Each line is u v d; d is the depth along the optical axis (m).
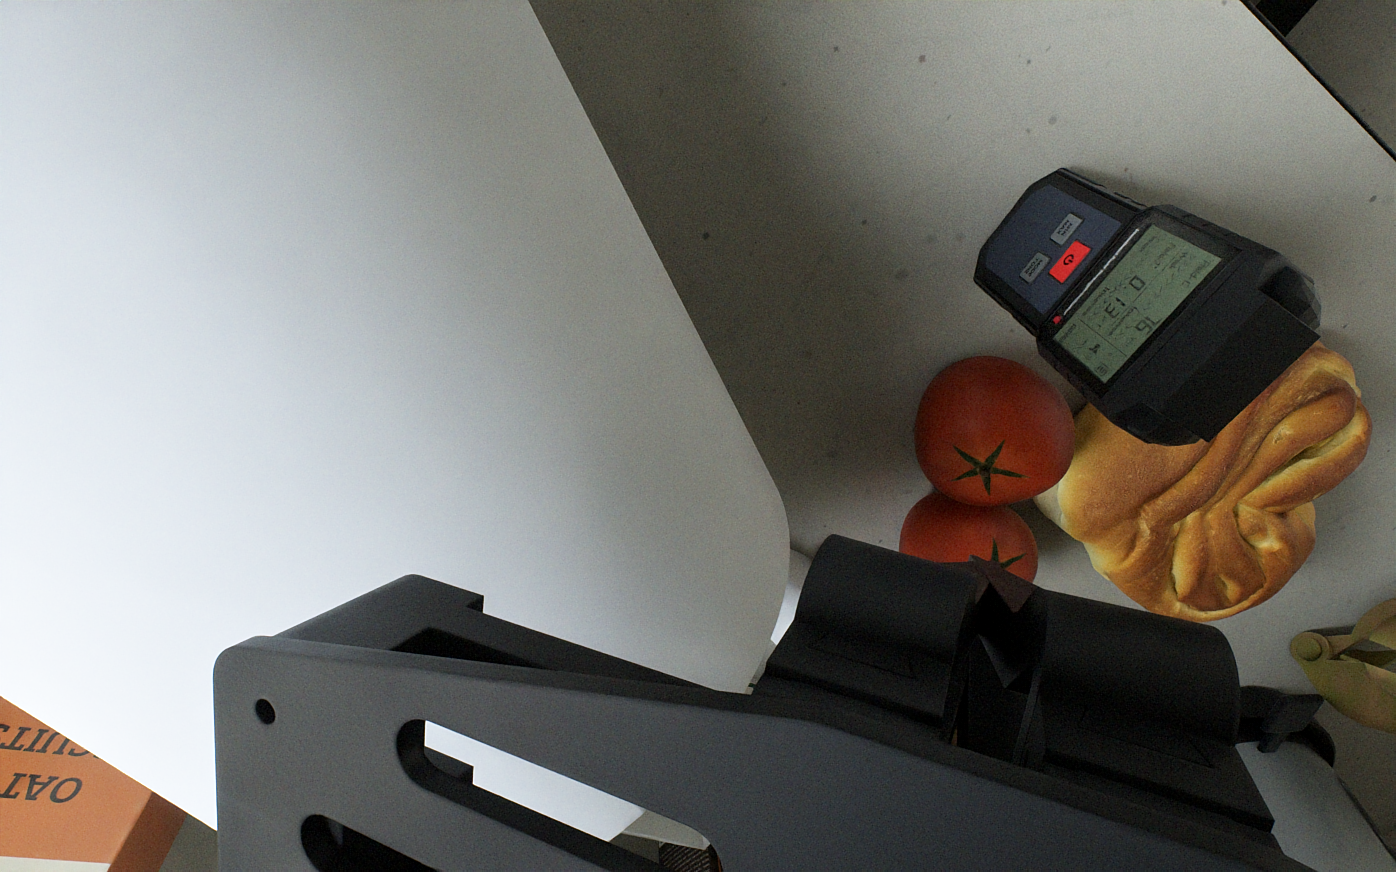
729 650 0.189
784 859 0.055
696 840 0.427
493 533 0.140
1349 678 0.427
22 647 0.125
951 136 0.279
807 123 0.272
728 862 0.057
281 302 0.111
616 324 0.160
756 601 0.199
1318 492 0.329
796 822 0.054
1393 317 0.340
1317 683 0.440
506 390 0.137
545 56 0.159
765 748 0.054
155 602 0.120
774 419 0.340
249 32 0.103
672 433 0.173
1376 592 0.443
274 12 0.105
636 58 0.256
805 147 0.277
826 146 0.277
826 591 0.093
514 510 0.141
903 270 0.306
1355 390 0.326
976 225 0.299
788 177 0.282
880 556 0.096
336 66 0.112
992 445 0.293
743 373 0.325
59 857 0.252
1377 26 0.923
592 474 0.153
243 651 0.074
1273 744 0.448
